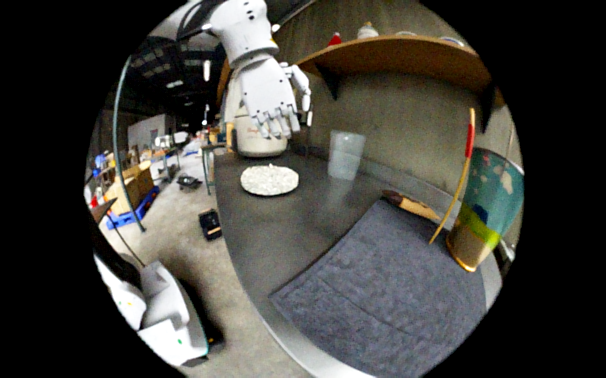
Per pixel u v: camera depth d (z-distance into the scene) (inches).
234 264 4.05
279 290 3.35
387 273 3.91
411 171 13.14
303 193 10.49
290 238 5.92
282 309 2.73
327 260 4.72
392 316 2.12
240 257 4.42
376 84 12.93
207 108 155.76
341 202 9.74
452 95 4.64
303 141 29.24
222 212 6.85
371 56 8.36
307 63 13.72
